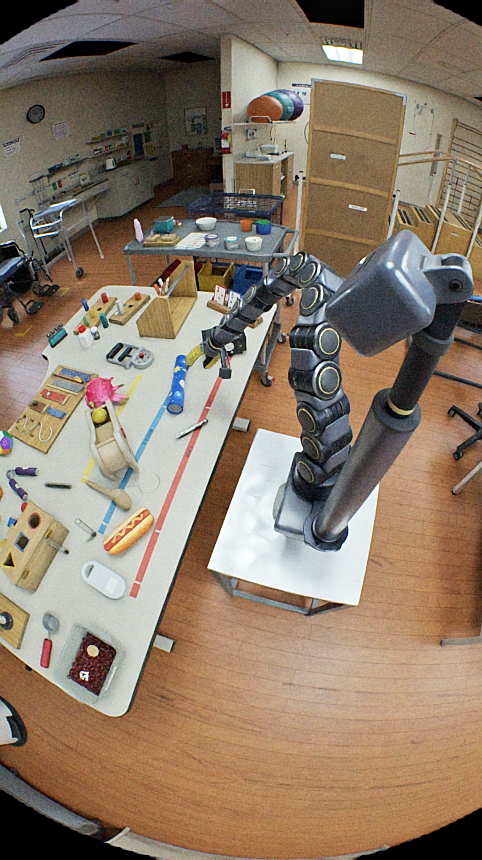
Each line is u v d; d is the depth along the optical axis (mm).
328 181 1788
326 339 446
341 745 827
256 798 636
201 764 769
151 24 999
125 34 1089
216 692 1022
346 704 967
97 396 903
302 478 598
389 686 998
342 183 1770
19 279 2776
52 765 573
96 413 818
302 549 747
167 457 877
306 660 1117
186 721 919
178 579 1344
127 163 3705
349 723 901
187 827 444
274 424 1862
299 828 458
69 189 3235
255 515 801
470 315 1948
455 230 2839
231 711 965
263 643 1172
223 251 1363
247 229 1531
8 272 2252
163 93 3840
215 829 453
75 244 3716
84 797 460
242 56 2109
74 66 1553
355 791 620
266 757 807
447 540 1419
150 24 993
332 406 489
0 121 1483
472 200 4222
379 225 1946
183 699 990
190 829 433
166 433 924
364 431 321
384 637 1155
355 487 384
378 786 618
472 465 1679
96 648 530
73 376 1041
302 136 4396
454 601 1216
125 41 1284
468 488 1590
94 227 4101
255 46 2174
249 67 2411
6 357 2278
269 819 525
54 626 570
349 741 836
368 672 1057
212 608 1268
